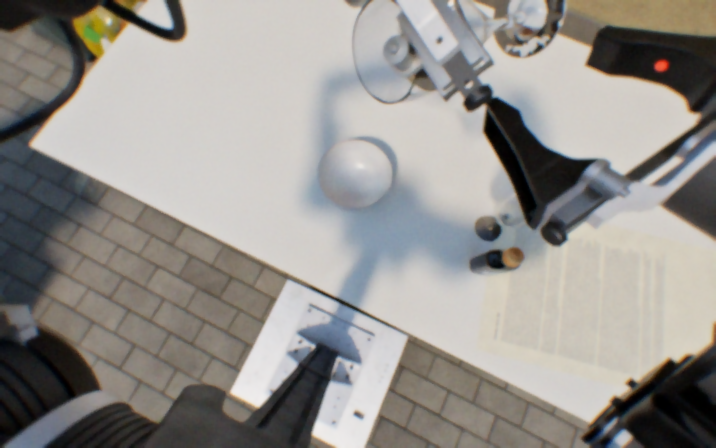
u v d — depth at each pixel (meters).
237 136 0.723
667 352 0.632
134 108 0.734
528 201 0.188
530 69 0.784
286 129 0.730
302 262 0.659
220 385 1.246
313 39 0.790
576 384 0.615
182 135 0.721
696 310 0.653
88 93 0.740
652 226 0.695
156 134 0.720
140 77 0.754
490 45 0.798
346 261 0.661
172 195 0.687
